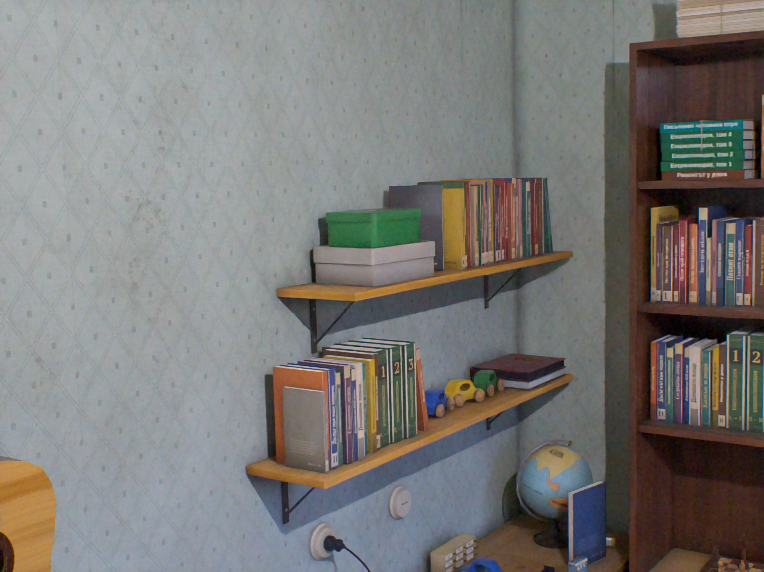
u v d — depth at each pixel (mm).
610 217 2923
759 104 2633
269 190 2159
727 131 2476
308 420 2072
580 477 2817
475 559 2795
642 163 2568
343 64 2352
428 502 2741
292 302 2237
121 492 1859
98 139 1782
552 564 2745
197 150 1980
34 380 1694
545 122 3006
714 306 2518
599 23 2880
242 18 2069
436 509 2777
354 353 2219
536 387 2811
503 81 2989
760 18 2334
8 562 1524
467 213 2504
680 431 2555
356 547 2475
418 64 2612
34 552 1561
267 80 2139
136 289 1868
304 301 2271
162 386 1931
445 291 2768
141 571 1907
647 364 2657
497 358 2983
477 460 2955
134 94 1845
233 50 2051
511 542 2914
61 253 1728
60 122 1716
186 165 1958
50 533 1585
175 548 1976
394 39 2518
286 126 2195
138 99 1853
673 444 2854
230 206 2063
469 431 2909
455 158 2782
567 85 2955
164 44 1899
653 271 2610
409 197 2449
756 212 2667
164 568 1955
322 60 2288
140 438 1891
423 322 2683
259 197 2134
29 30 1658
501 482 3084
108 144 1801
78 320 1763
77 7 1734
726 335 2524
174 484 1967
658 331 2715
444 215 2491
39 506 1566
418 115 2621
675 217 2709
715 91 2693
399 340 2592
